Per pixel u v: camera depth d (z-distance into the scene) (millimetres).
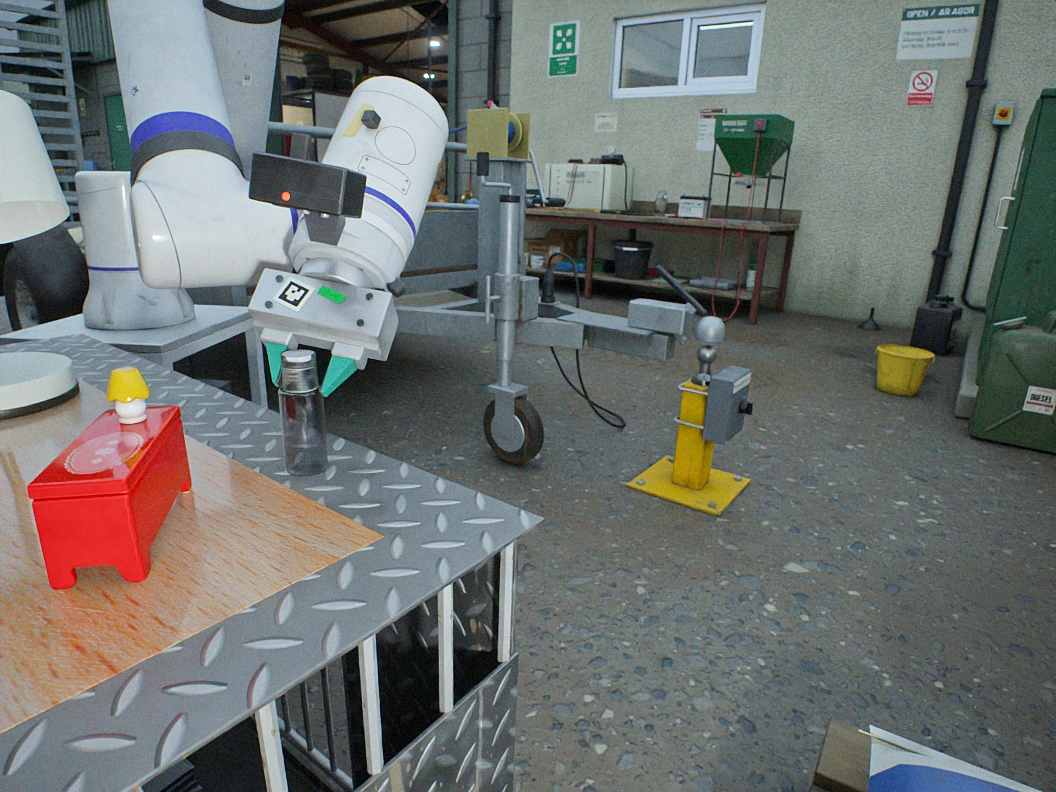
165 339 1089
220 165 589
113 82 9803
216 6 881
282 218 595
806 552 1403
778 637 1122
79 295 2158
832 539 1462
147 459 377
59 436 557
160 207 539
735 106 4432
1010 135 3550
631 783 826
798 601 1227
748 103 4376
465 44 5657
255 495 470
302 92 13341
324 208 416
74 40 10212
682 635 1120
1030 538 1490
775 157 4048
